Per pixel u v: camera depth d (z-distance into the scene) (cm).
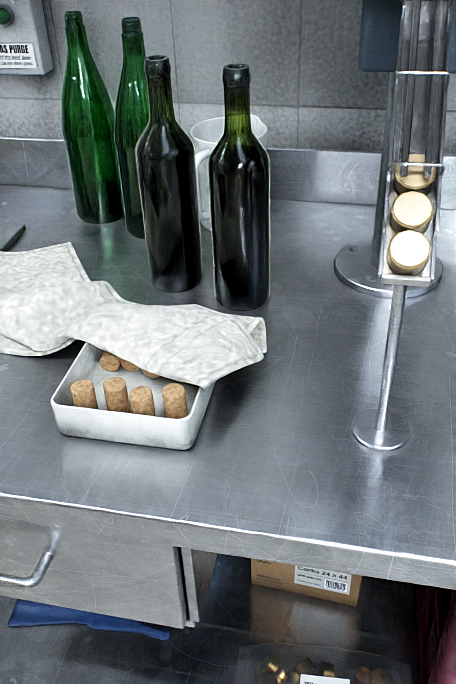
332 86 106.3
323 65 104.7
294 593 125.5
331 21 100.7
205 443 70.2
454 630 88.6
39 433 72.2
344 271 94.2
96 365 80.3
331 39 102.2
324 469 66.7
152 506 63.8
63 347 81.6
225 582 128.0
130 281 96.5
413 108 58.1
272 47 104.7
